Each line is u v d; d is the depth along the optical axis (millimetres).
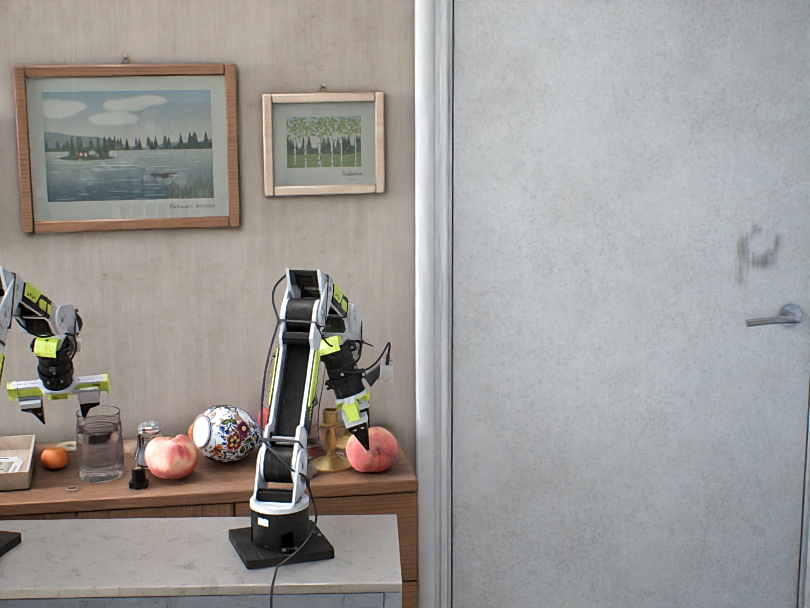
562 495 3080
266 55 2785
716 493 3137
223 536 2355
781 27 2940
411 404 2981
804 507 3176
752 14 2925
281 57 2791
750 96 2961
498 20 2845
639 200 2969
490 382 3001
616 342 3027
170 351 2877
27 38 2709
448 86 2854
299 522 2260
